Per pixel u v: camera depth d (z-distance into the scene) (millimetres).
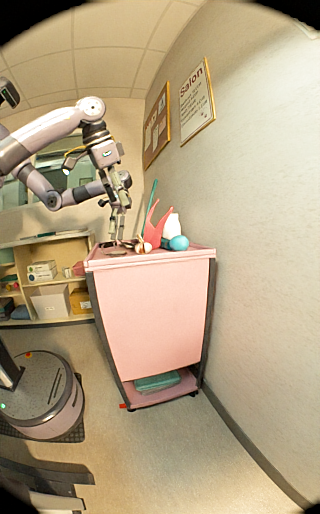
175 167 815
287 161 260
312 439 153
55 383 517
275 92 192
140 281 467
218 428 534
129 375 549
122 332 489
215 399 649
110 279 434
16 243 967
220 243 560
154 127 1031
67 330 1295
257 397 397
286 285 327
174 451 428
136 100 1229
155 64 685
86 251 1549
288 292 322
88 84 800
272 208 336
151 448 442
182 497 180
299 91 138
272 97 209
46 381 511
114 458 362
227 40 162
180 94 574
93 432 480
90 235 1237
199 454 404
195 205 684
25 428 255
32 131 148
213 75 335
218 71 303
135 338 512
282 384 314
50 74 452
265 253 381
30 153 178
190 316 567
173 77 597
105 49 394
